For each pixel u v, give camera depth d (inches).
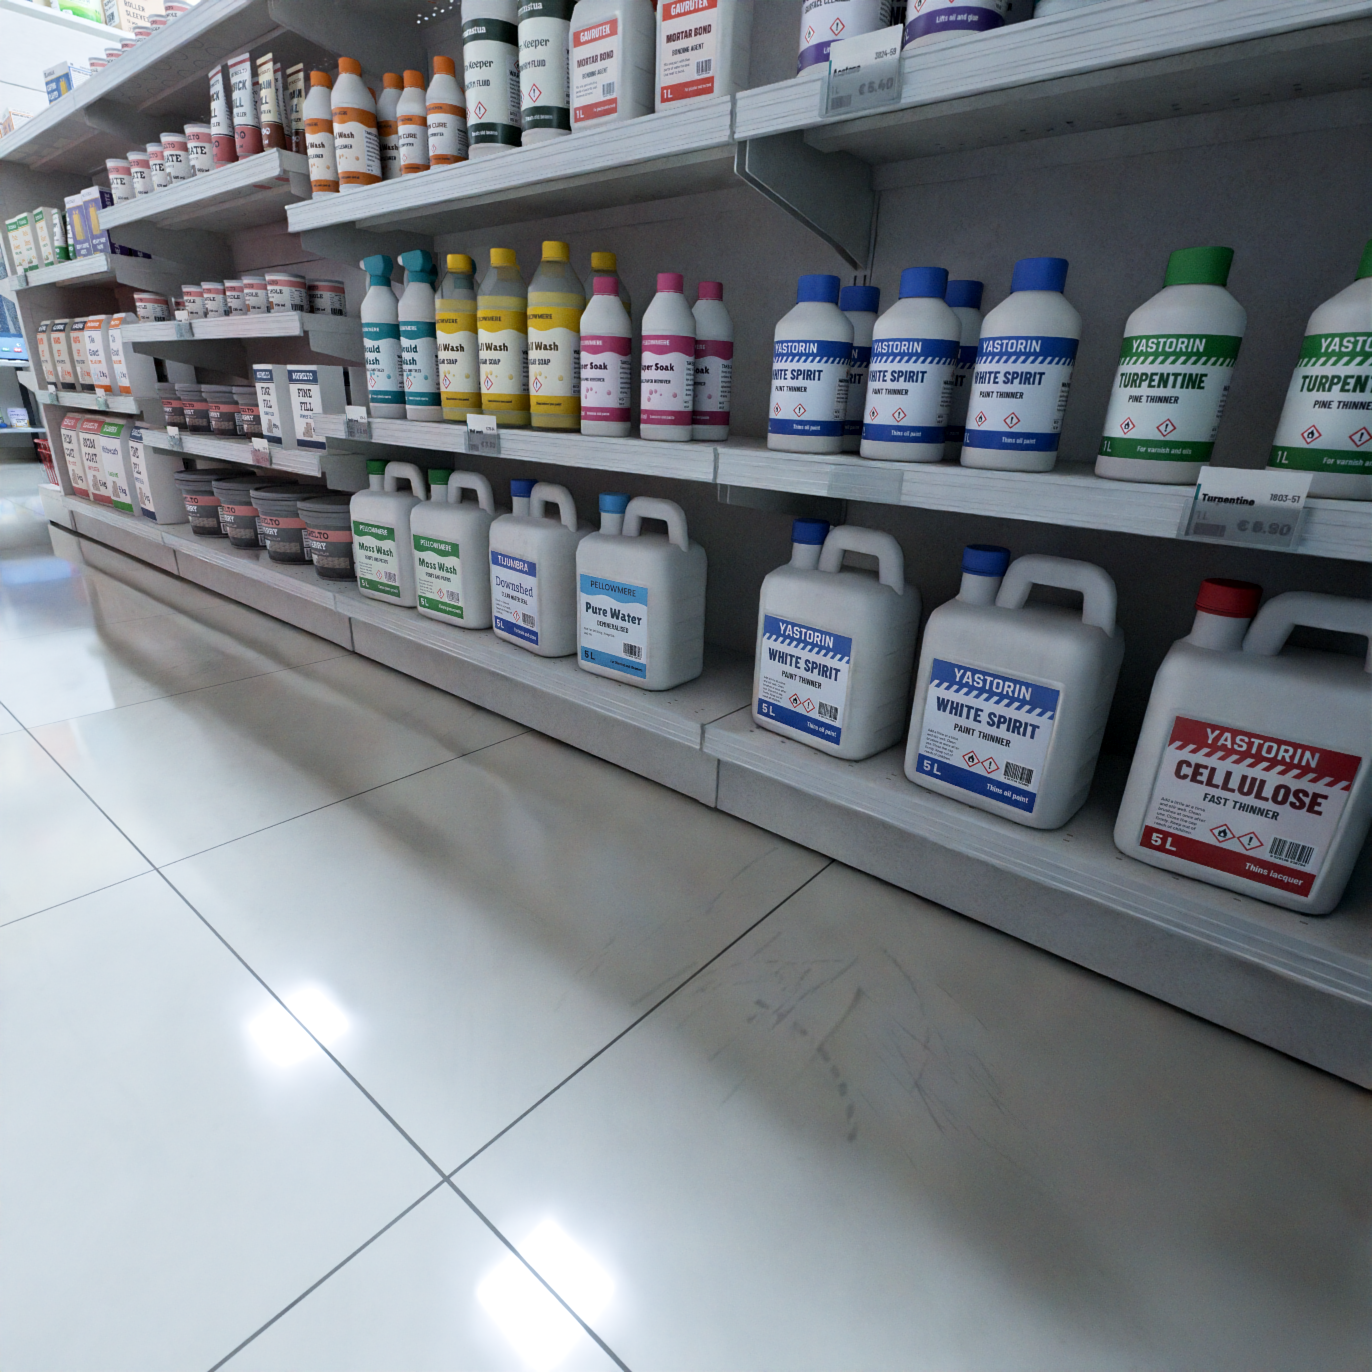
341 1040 27.70
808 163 35.64
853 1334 19.51
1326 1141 25.20
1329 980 25.91
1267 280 31.51
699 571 45.27
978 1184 23.41
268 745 49.89
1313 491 24.06
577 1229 21.73
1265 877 27.60
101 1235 21.10
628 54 35.62
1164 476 26.48
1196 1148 24.80
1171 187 32.70
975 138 35.44
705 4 32.82
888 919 35.31
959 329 31.04
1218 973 28.91
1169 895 28.44
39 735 50.07
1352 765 25.25
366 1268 20.57
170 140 65.55
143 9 197.16
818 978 31.54
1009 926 33.89
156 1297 19.73
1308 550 23.40
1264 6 21.13
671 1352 19.01
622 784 46.62
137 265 80.25
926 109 31.67
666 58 34.39
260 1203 22.09
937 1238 21.84
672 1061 27.35
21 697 55.81
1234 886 28.32
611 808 43.88
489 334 46.09
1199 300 24.86
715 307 40.77
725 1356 18.97
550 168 38.52
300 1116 24.76
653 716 43.68
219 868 37.17
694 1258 21.11
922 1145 24.58
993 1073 27.34
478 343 47.23
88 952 31.44
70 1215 21.57
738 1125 25.03
